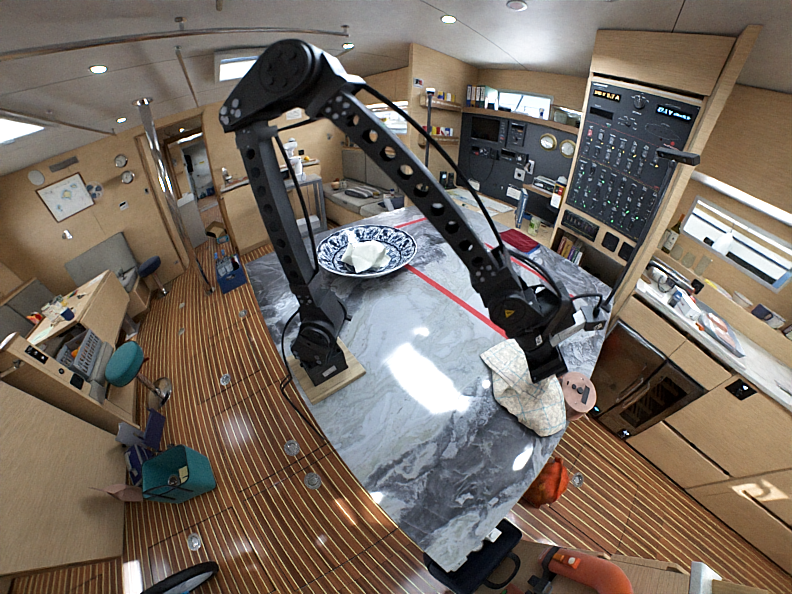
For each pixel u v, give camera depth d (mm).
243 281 2099
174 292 2010
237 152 2051
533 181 1310
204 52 523
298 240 318
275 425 1149
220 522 637
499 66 1136
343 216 2730
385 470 371
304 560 598
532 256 959
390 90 1742
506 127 1338
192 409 1100
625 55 330
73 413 465
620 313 831
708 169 394
